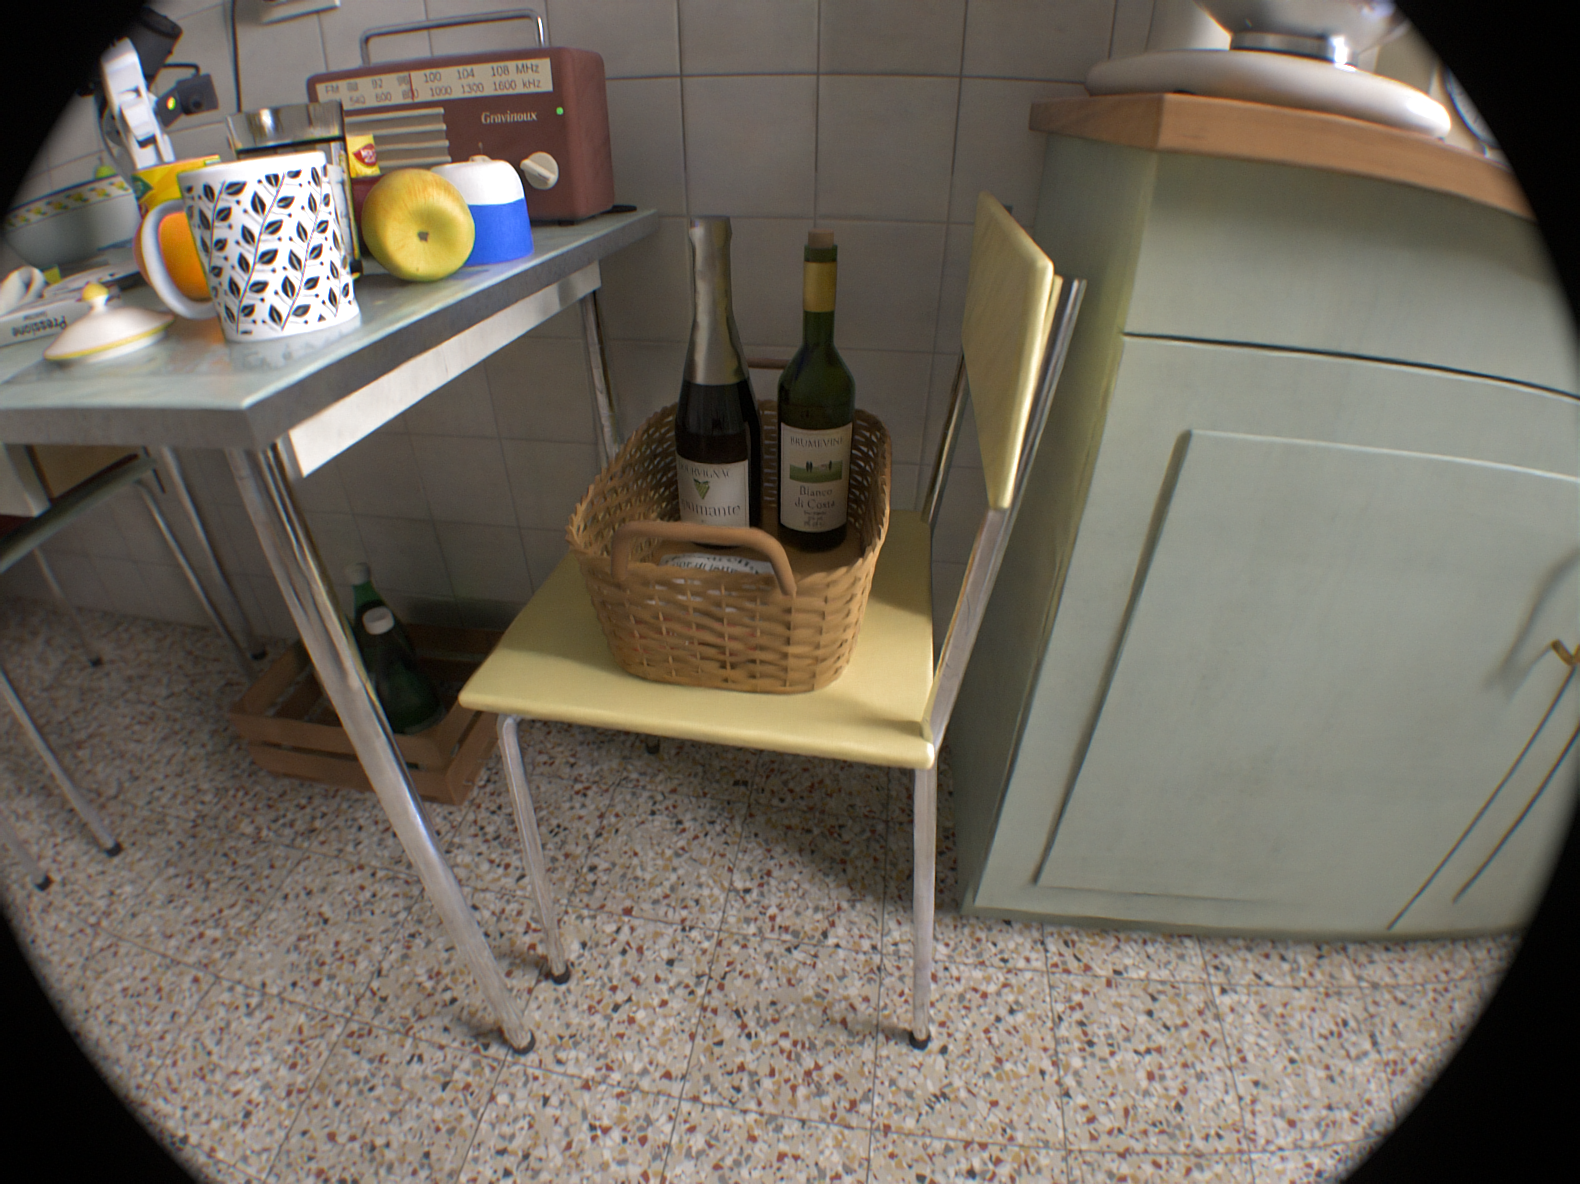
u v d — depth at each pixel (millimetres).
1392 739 596
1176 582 549
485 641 1160
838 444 678
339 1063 728
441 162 686
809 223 822
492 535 1142
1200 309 445
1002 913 883
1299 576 528
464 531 1146
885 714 557
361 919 881
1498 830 642
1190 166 402
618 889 931
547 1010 795
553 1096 716
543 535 1126
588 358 874
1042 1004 797
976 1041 765
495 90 644
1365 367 443
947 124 744
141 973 786
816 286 617
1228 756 635
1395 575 513
